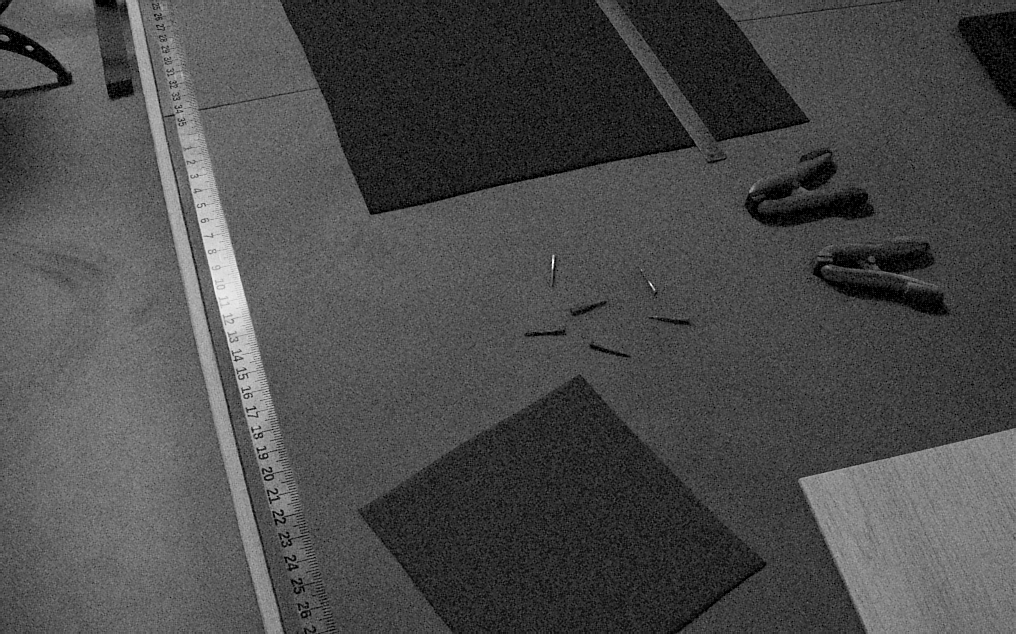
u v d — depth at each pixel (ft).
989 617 3.617
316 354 4.135
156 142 4.747
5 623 6.117
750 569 3.712
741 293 4.429
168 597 6.294
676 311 4.355
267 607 3.542
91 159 8.305
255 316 4.221
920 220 4.739
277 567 3.624
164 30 5.190
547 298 4.354
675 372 4.182
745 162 4.875
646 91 5.108
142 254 7.781
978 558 3.750
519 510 3.801
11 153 8.305
